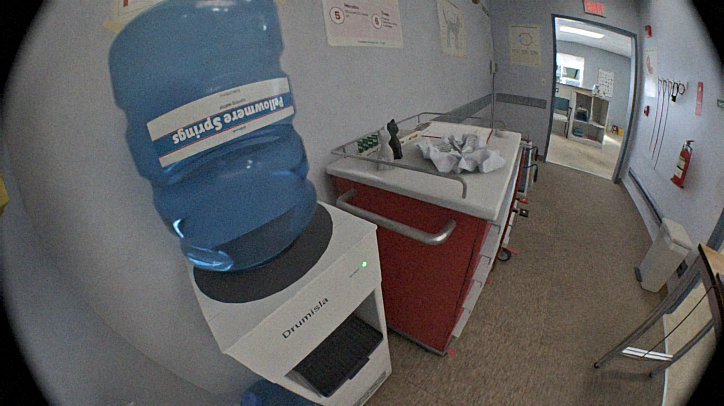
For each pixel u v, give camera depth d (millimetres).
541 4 1515
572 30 2785
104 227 243
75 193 175
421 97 1079
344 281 359
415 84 1005
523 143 727
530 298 1057
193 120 163
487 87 2265
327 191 752
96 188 219
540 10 1577
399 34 808
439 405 691
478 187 451
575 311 861
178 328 406
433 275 600
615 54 2885
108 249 252
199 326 461
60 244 139
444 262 547
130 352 251
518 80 2327
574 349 676
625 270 891
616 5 735
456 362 863
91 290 204
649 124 981
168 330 380
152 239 345
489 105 2507
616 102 3627
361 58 696
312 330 325
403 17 796
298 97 566
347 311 393
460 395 710
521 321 953
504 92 2551
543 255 1306
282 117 247
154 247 350
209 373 487
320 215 432
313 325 324
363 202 650
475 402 658
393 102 906
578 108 2997
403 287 735
